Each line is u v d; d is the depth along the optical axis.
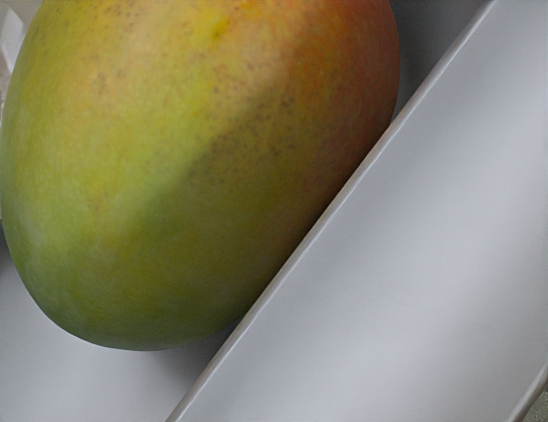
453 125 0.396
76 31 0.465
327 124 0.472
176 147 0.453
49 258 0.477
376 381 0.381
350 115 0.479
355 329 0.384
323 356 0.382
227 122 0.455
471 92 0.399
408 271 0.387
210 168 0.458
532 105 0.398
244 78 0.456
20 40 0.577
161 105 0.451
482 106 0.398
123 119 0.453
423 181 0.393
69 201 0.464
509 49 0.401
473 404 0.380
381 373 0.381
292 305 0.385
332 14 0.472
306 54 0.464
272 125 0.461
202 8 0.455
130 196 0.458
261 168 0.464
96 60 0.458
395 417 0.379
